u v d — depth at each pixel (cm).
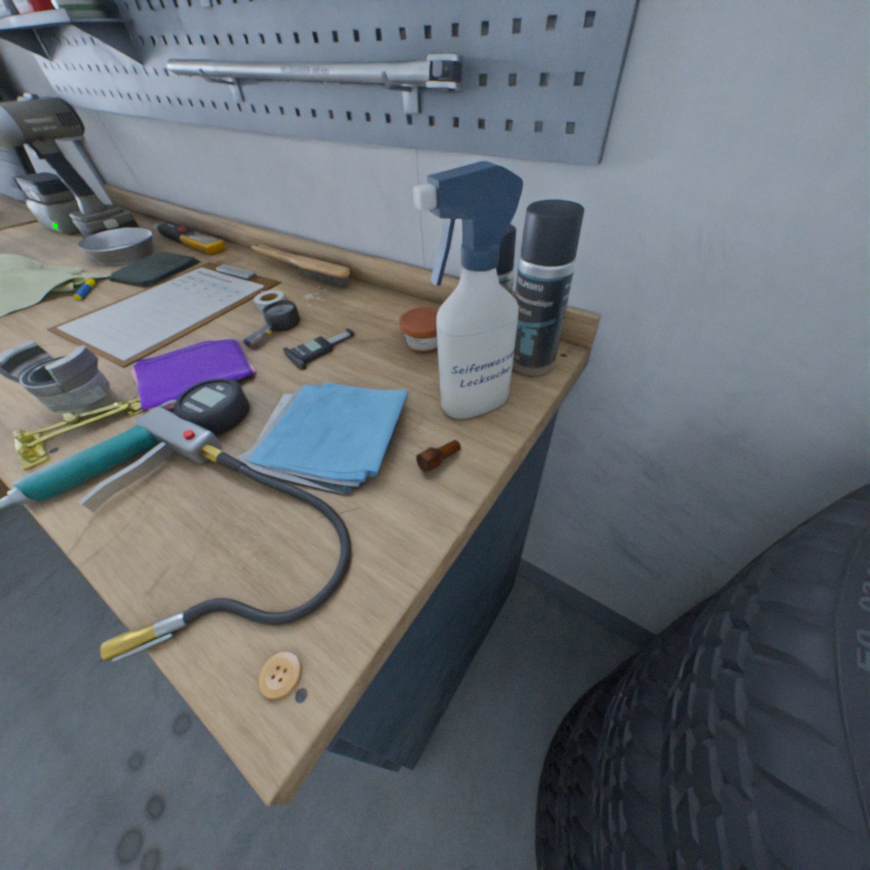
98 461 41.5
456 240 60.2
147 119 86.3
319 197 71.0
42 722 101.2
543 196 49.0
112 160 106.4
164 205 100.4
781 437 50.7
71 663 110.2
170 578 34.2
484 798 87.0
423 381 52.3
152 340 61.9
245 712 27.1
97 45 78.8
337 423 45.3
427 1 42.7
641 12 35.5
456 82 43.0
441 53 44.8
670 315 49.1
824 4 30.3
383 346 58.6
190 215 96.1
